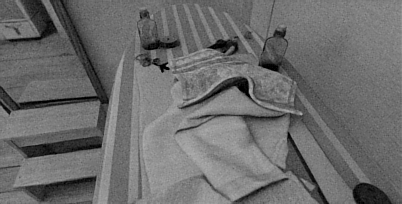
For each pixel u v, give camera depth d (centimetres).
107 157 34.1
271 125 36.5
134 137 36.8
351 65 45.6
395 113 37.9
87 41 91.4
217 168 28.9
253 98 35.0
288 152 33.5
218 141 33.3
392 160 39.8
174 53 54.8
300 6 59.2
